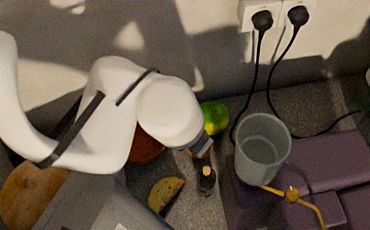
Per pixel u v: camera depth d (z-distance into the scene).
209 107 0.849
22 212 0.662
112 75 0.467
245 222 0.659
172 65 0.809
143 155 0.821
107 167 0.434
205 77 0.872
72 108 0.491
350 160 0.647
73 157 0.410
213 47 0.795
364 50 0.946
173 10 0.687
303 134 0.886
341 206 0.610
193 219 0.750
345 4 0.790
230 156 0.644
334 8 0.792
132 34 0.709
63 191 0.592
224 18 0.735
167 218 0.749
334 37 0.872
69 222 0.535
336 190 0.641
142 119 0.444
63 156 0.405
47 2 0.608
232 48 0.813
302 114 0.922
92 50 0.716
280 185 0.613
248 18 0.688
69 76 0.757
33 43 0.668
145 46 0.743
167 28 0.719
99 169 0.432
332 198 0.617
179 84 0.460
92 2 0.630
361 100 0.860
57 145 0.402
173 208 0.762
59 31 0.661
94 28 0.675
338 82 0.992
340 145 0.665
